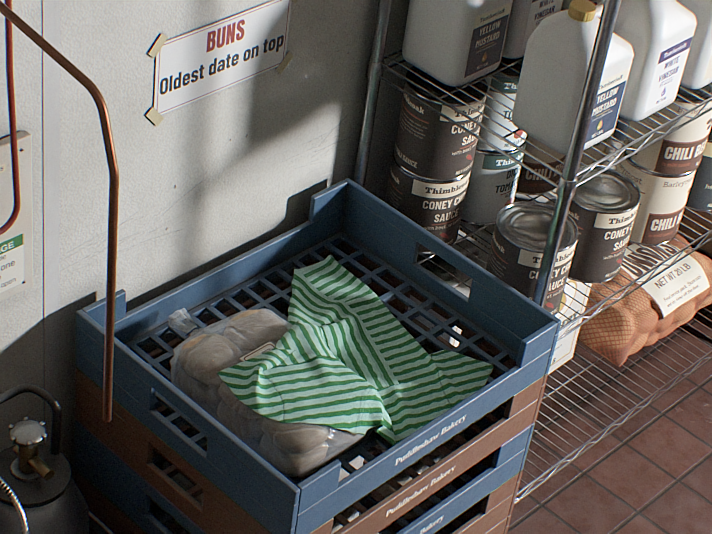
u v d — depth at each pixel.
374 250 3.125
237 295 2.999
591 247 3.137
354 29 2.930
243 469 2.526
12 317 2.649
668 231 3.310
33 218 2.560
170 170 2.752
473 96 3.021
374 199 3.067
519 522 3.514
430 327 3.229
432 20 2.899
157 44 2.555
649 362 3.992
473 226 3.428
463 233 3.400
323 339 2.782
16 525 2.631
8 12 1.987
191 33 2.602
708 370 3.996
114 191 1.976
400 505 2.753
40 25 2.353
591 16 2.702
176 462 2.670
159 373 2.798
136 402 2.684
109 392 2.189
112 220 2.003
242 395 2.630
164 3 2.523
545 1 3.009
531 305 2.874
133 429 2.730
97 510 2.946
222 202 2.910
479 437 2.860
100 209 2.670
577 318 3.105
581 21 2.702
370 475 2.606
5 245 2.510
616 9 2.545
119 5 2.451
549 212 3.065
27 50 2.360
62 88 2.455
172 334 3.012
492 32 2.924
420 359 2.899
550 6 3.033
